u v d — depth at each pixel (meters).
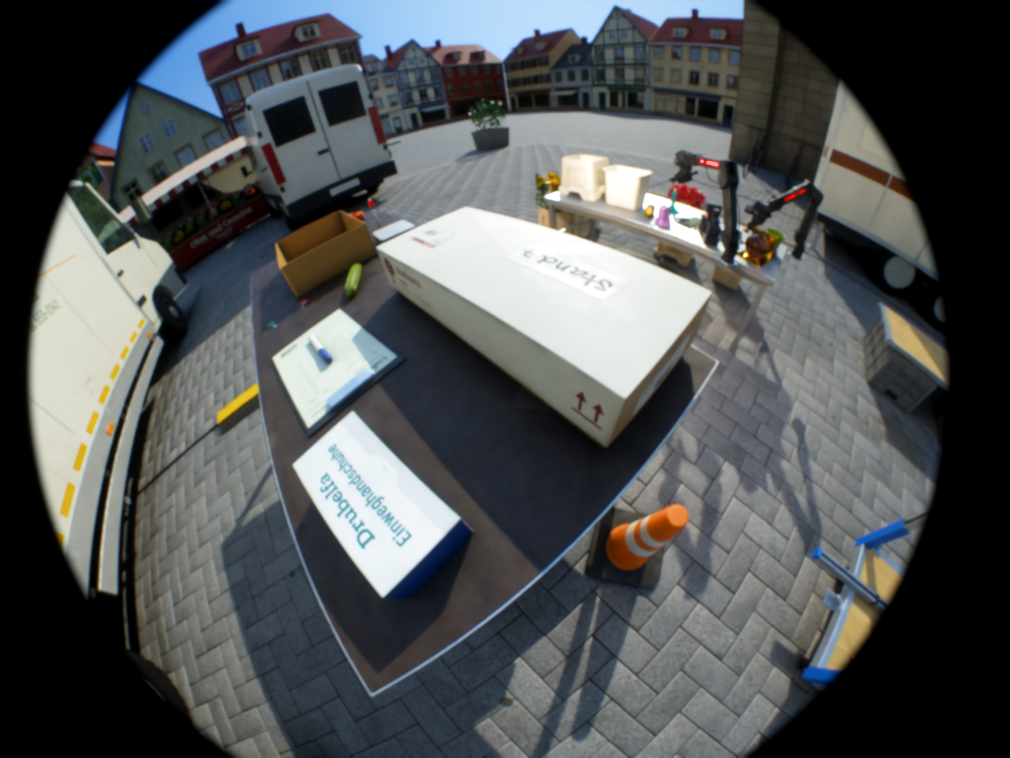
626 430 0.390
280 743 0.461
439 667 0.718
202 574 0.929
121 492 0.896
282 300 0.833
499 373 0.492
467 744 0.523
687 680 0.549
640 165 4.384
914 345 0.742
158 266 2.448
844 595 0.417
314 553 0.328
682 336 0.340
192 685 0.539
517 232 0.555
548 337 0.346
